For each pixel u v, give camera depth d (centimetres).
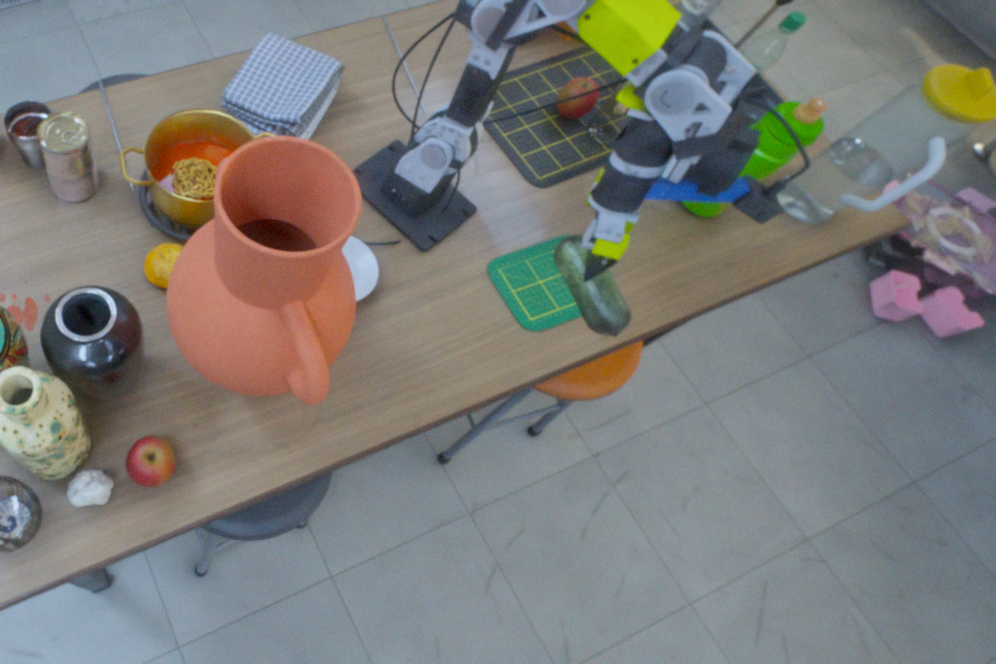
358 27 112.5
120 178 96.0
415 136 85.3
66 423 65.3
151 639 139.8
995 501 165.1
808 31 236.4
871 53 233.5
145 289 88.6
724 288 94.6
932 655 148.6
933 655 148.6
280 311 60.6
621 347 90.0
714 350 178.3
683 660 144.8
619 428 167.0
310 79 97.2
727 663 145.1
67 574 72.9
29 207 92.9
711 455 165.5
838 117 219.0
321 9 225.3
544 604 147.9
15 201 93.2
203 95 103.8
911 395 176.3
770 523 159.1
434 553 151.1
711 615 149.2
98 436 79.7
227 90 96.5
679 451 165.4
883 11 243.8
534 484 159.4
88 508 76.0
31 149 90.4
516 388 86.0
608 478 161.2
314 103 96.0
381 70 108.6
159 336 85.8
